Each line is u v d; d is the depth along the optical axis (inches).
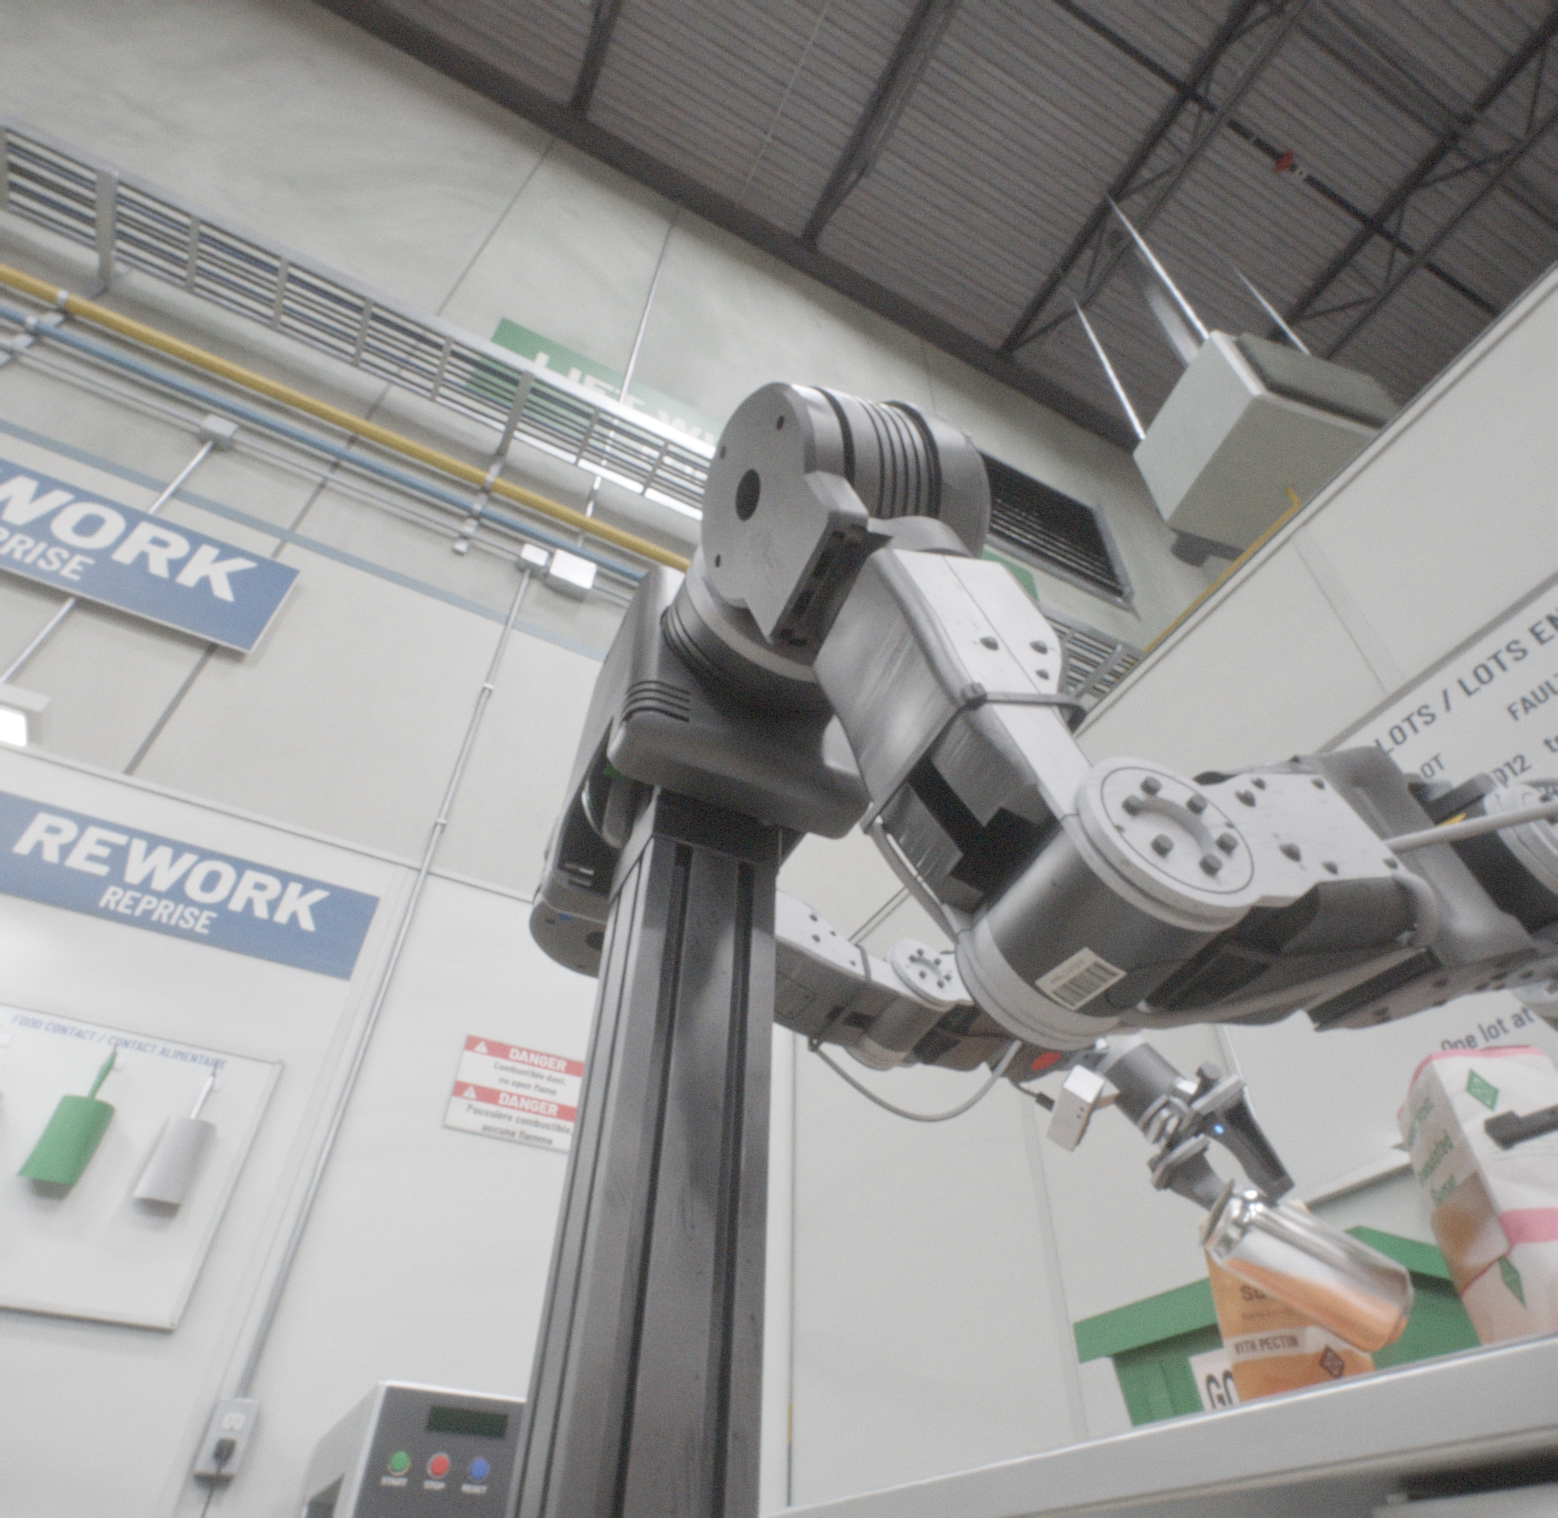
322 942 96.01
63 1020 81.18
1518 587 53.10
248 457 134.18
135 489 121.49
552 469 166.20
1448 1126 25.17
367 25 252.96
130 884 91.07
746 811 17.49
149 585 111.33
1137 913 10.47
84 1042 80.88
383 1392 54.04
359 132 212.88
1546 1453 16.07
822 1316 89.49
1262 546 72.37
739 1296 12.71
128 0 201.73
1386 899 11.64
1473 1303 24.74
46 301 133.08
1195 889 10.27
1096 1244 63.66
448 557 140.19
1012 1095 76.31
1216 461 175.96
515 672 131.96
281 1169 82.29
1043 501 260.64
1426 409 62.92
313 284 144.53
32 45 174.22
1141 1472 21.55
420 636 128.08
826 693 15.05
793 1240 99.37
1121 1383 43.72
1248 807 11.85
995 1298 70.27
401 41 256.33
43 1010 80.86
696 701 17.15
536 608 142.05
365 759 112.14
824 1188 97.04
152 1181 75.36
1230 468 176.88
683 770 16.75
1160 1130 30.04
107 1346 70.26
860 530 14.42
